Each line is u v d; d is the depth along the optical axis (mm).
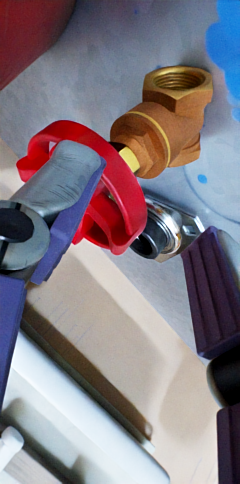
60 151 59
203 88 123
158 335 445
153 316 448
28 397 325
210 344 57
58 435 331
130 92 178
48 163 55
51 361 282
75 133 88
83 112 224
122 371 403
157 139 118
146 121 116
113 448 288
